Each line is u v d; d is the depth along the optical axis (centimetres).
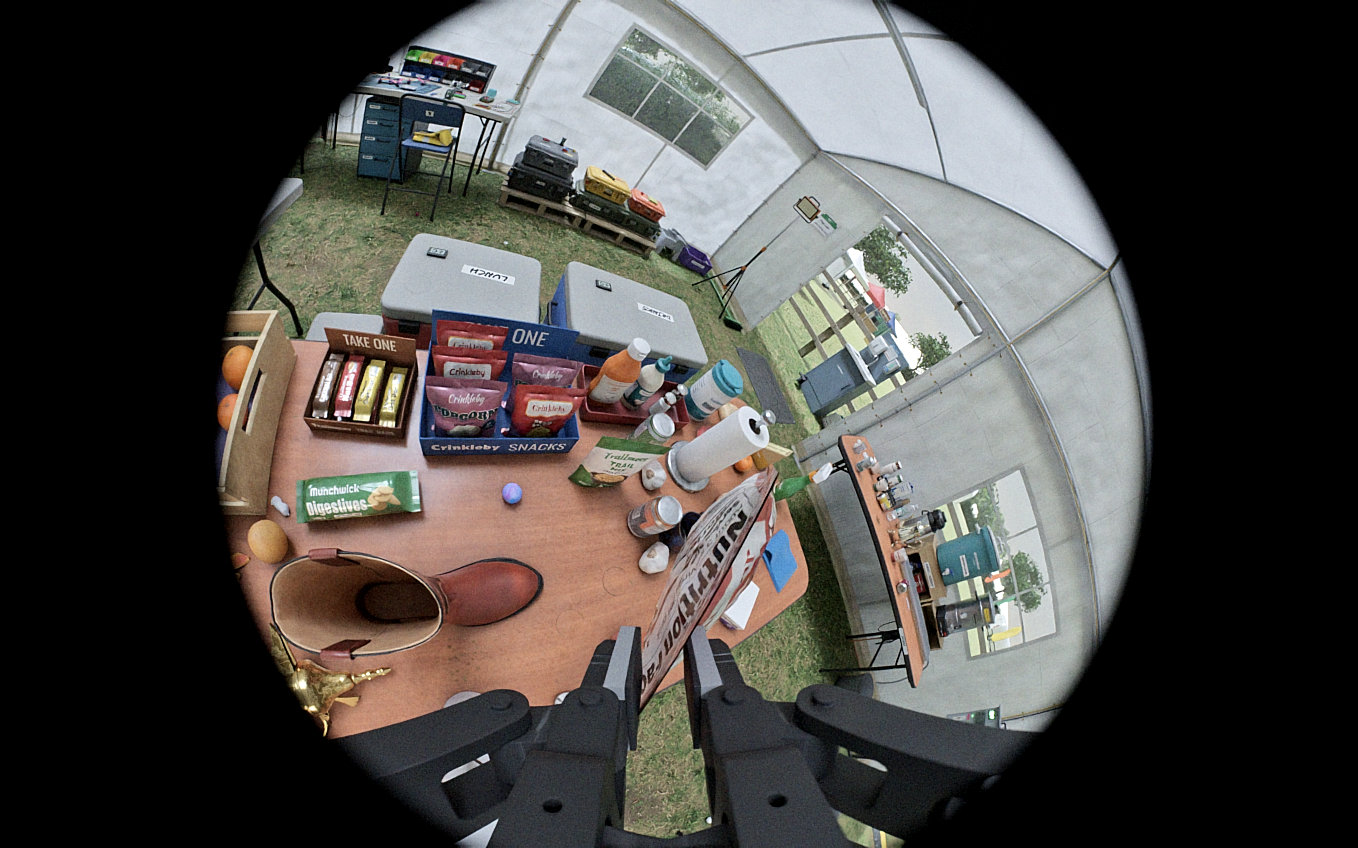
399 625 21.0
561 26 94.0
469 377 40.5
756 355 329.5
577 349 87.8
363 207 97.4
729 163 255.4
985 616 111.6
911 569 163.7
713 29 119.7
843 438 176.0
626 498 63.3
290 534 19.3
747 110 198.2
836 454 250.6
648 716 96.7
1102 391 80.6
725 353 283.8
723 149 238.5
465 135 149.1
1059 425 110.0
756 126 216.0
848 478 240.4
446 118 86.2
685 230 331.1
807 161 259.4
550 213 216.1
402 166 111.3
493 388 39.2
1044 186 71.4
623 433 70.9
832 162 237.0
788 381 358.5
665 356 104.8
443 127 132.1
